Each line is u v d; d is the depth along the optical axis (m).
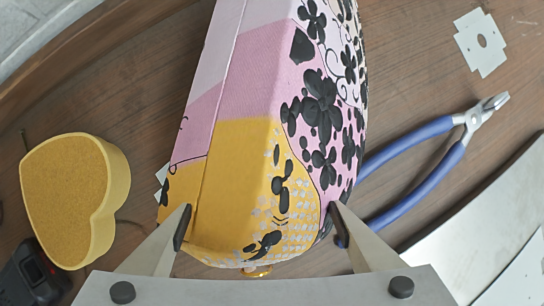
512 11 0.368
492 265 0.314
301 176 0.143
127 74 0.351
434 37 0.360
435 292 0.060
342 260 0.338
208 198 0.149
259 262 0.139
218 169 0.151
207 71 0.190
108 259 0.335
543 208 0.320
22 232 0.334
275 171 0.135
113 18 0.298
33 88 0.310
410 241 0.330
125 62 0.352
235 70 0.169
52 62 0.295
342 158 0.167
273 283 0.069
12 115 0.323
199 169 0.162
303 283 0.068
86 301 0.058
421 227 0.342
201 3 0.359
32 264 0.282
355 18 0.197
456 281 0.312
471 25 0.362
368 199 0.344
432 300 0.058
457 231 0.317
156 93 0.350
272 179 0.134
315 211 0.148
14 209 0.336
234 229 0.132
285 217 0.135
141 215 0.339
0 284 0.269
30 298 0.269
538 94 0.358
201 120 0.176
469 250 0.315
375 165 0.326
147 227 0.339
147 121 0.347
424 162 0.348
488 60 0.359
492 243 0.316
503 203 0.320
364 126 0.200
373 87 0.353
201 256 0.148
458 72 0.357
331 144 0.160
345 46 0.181
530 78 0.360
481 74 0.357
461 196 0.345
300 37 0.156
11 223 0.335
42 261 0.289
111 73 0.351
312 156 0.148
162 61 0.353
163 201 0.176
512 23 0.366
